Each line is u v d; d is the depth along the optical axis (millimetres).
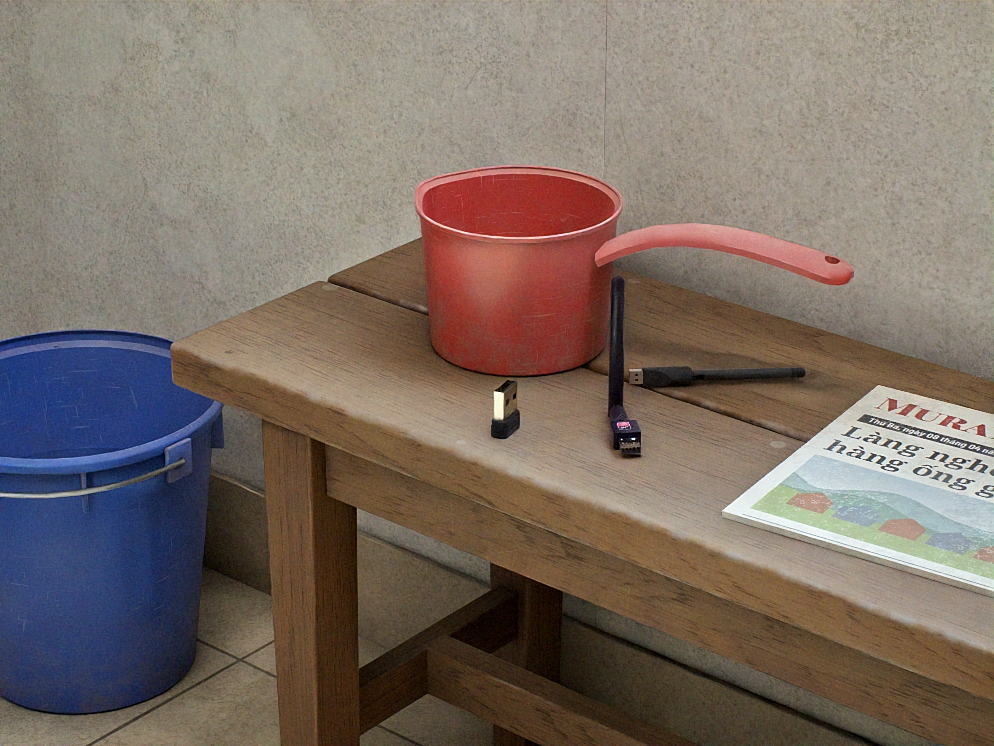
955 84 1524
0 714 1963
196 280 2074
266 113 1948
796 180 1628
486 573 1956
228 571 2166
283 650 1654
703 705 1835
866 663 1338
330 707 1664
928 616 1279
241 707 1973
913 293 1596
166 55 2004
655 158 1701
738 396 1529
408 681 1744
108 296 2161
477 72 1785
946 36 1517
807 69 1593
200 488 1941
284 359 1582
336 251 1947
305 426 1543
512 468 1438
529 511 1435
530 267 1517
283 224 1978
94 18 2049
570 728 1679
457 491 1470
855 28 1559
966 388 1539
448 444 1468
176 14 1980
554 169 1621
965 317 1576
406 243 1770
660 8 1656
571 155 1751
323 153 1920
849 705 1356
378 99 1860
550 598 1844
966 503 1388
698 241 1494
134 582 1913
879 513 1377
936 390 1537
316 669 1640
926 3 1518
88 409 2067
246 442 2101
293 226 1971
